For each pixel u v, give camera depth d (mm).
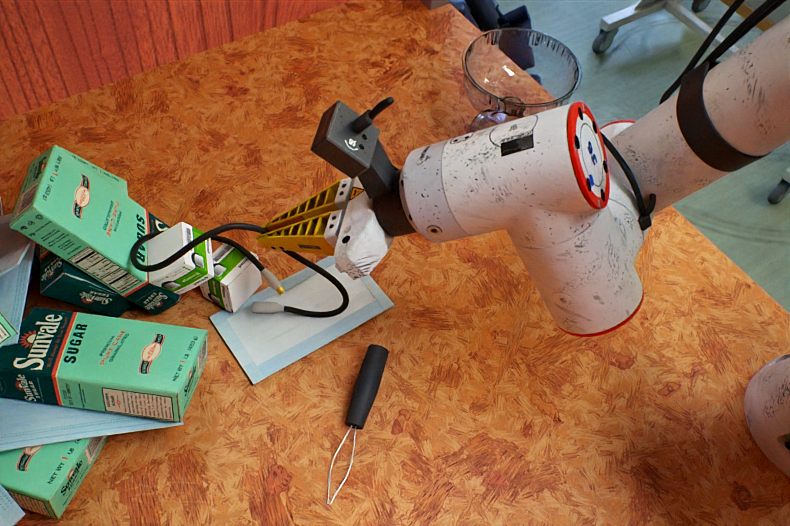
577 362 799
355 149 559
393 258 863
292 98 1007
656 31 2458
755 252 1942
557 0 2522
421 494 706
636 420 764
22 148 925
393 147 966
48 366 670
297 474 710
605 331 605
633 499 716
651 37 2437
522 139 526
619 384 787
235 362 774
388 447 731
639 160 597
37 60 919
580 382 785
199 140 951
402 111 1005
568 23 2453
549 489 717
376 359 752
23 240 766
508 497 710
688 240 907
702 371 802
